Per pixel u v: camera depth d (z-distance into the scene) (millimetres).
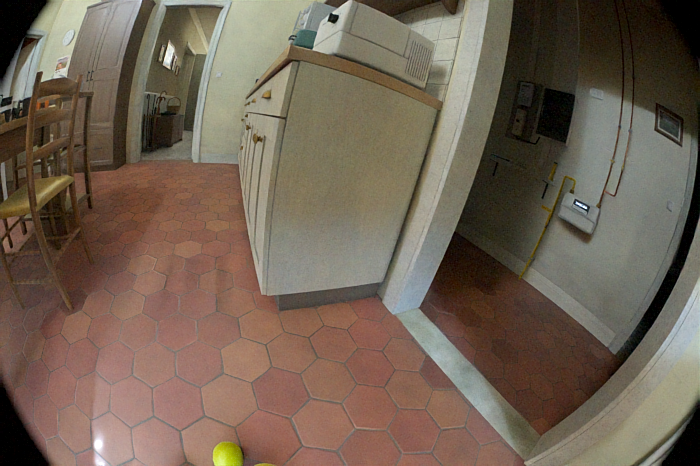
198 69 4843
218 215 1456
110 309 542
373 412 581
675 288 172
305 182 680
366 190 794
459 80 673
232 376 570
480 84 644
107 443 168
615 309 937
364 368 733
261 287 789
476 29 560
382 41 574
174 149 3032
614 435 159
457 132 715
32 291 282
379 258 985
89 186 931
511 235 1825
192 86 5019
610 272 1019
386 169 791
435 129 812
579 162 1227
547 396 636
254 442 409
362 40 551
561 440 307
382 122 697
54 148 292
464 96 668
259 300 903
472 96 654
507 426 531
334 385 647
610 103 860
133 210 1178
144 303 655
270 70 698
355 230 854
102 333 445
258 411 498
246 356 653
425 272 982
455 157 747
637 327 1186
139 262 822
